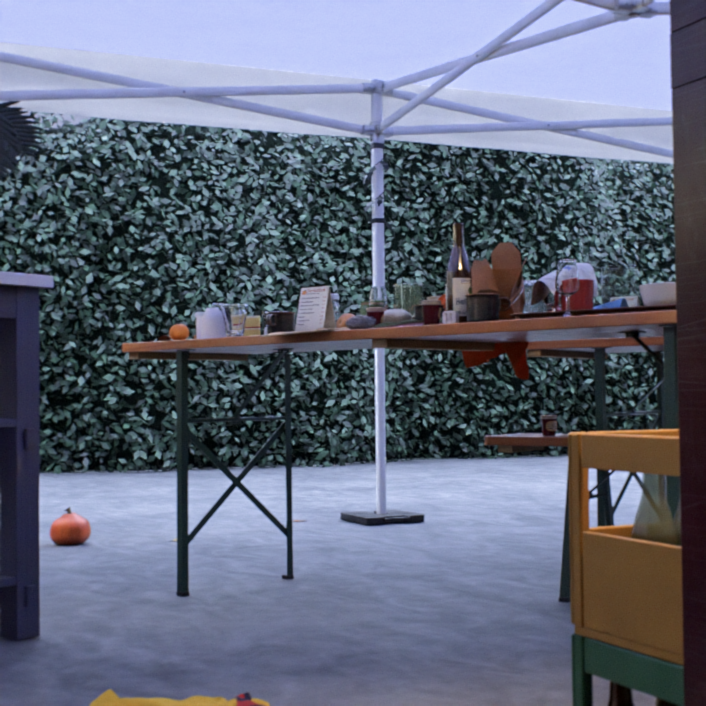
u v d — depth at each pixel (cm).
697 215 117.0
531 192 1113.9
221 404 977.4
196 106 547.9
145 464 980.6
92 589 380.2
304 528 546.7
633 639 145.4
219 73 552.7
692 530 117.5
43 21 502.1
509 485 784.1
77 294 953.9
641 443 144.3
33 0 486.9
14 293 302.7
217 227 958.1
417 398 1093.7
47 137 960.5
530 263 1093.2
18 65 517.0
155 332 963.8
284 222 1040.2
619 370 1131.8
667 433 164.1
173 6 501.4
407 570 413.8
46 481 876.7
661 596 140.7
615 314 262.5
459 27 546.4
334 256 1053.5
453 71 505.4
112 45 525.7
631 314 259.8
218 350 378.8
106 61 532.2
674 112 120.2
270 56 550.6
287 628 313.6
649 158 648.0
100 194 964.7
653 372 1145.6
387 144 1083.7
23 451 303.0
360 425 1051.8
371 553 458.8
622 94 628.6
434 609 338.7
